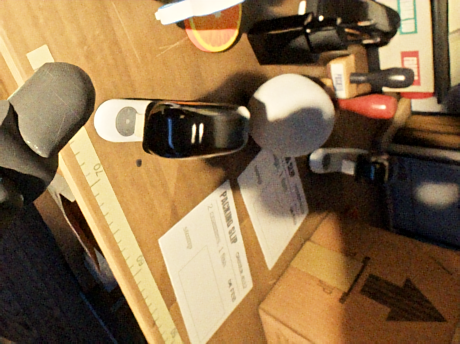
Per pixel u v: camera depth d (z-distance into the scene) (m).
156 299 0.236
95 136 0.196
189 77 0.236
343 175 0.396
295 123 0.224
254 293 0.308
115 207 0.209
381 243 0.323
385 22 0.267
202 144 0.153
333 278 0.307
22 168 0.073
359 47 0.391
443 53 0.335
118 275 0.228
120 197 0.211
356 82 0.336
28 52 0.170
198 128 0.150
